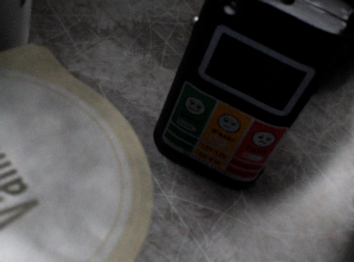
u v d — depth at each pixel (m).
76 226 0.106
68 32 0.242
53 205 0.108
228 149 0.195
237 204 0.207
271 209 0.210
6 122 0.117
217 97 0.182
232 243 0.195
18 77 0.126
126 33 0.252
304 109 0.253
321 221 0.213
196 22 0.174
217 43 0.168
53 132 0.119
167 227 0.191
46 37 0.236
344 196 0.225
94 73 0.230
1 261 0.097
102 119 0.125
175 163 0.211
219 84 0.177
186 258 0.185
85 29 0.246
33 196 0.108
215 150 0.198
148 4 0.272
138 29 0.257
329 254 0.204
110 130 0.124
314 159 0.234
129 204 0.113
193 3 0.283
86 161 0.117
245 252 0.194
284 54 0.161
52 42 0.235
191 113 0.191
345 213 0.219
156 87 0.235
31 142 0.116
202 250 0.189
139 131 0.216
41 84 0.127
